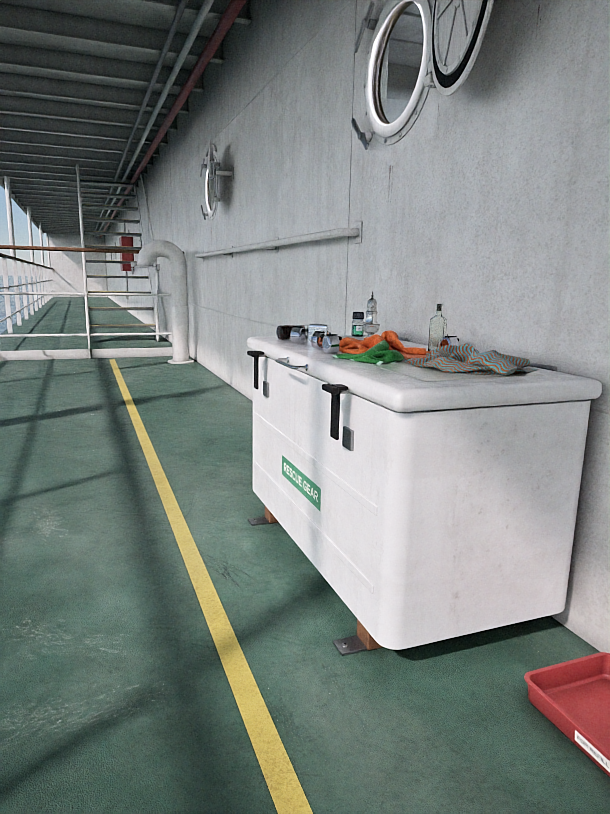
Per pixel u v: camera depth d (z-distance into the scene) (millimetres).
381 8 2024
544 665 1246
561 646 1313
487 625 1242
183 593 1502
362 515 1221
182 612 1417
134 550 1733
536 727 1071
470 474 1142
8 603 1441
